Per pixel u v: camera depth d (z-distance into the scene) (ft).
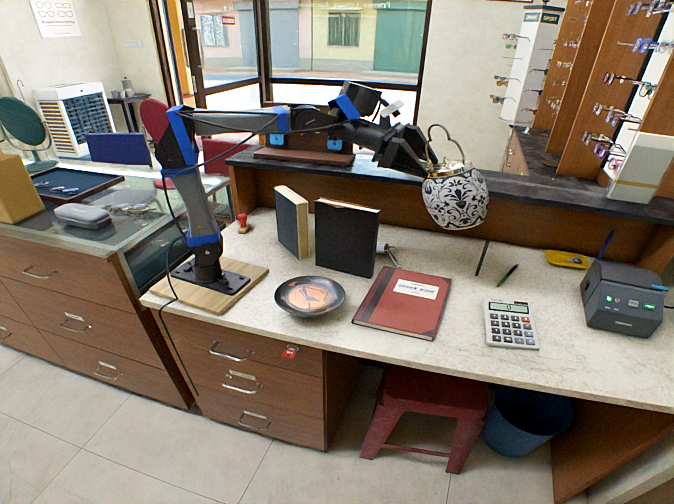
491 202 3.536
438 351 2.491
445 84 10.027
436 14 8.929
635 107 4.426
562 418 3.810
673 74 2.639
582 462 3.316
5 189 2.869
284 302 2.702
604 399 2.173
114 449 3.983
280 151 3.631
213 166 6.269
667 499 2.662
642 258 3.320
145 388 4.224
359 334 2.621
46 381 4.737
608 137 4.962
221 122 2.184
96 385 4.749
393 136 2.401
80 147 10.574
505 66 9.288
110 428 4.214
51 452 3.876
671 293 3.271
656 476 2.746
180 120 2.084
